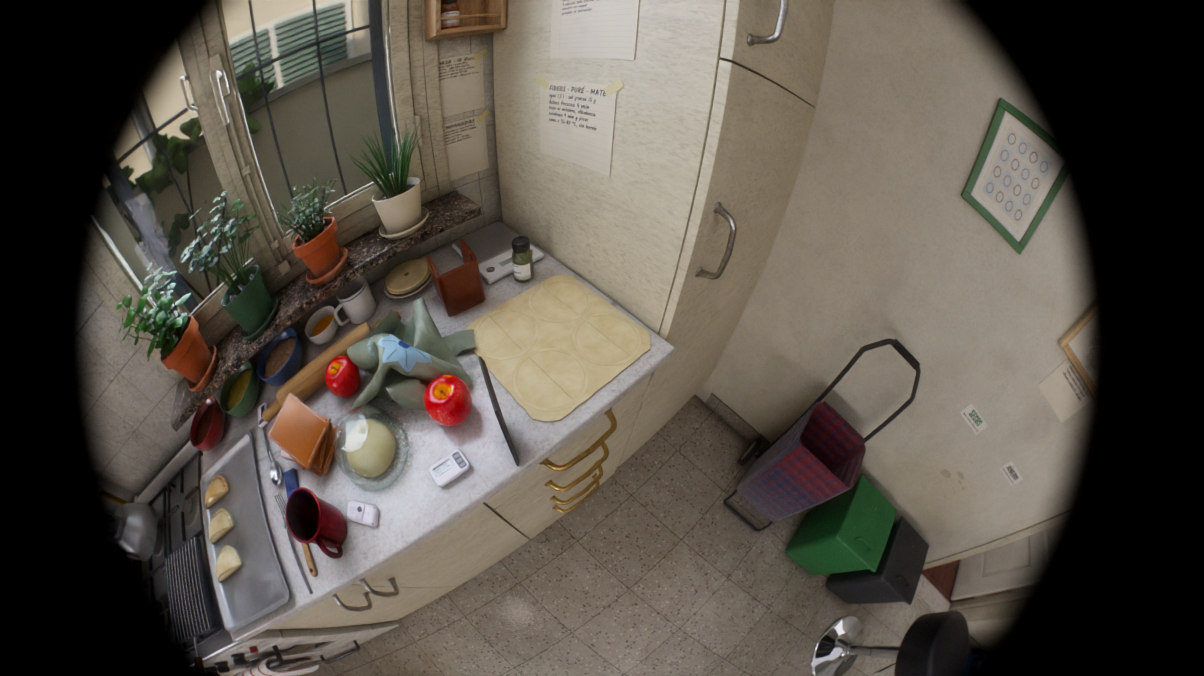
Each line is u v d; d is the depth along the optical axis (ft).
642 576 3.353
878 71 0.937
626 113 1.309
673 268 1.693
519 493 1.962
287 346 1.628
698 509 3.969
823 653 1.934
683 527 3.804
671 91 1.061
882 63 0.855
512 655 2.473
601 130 1.483
